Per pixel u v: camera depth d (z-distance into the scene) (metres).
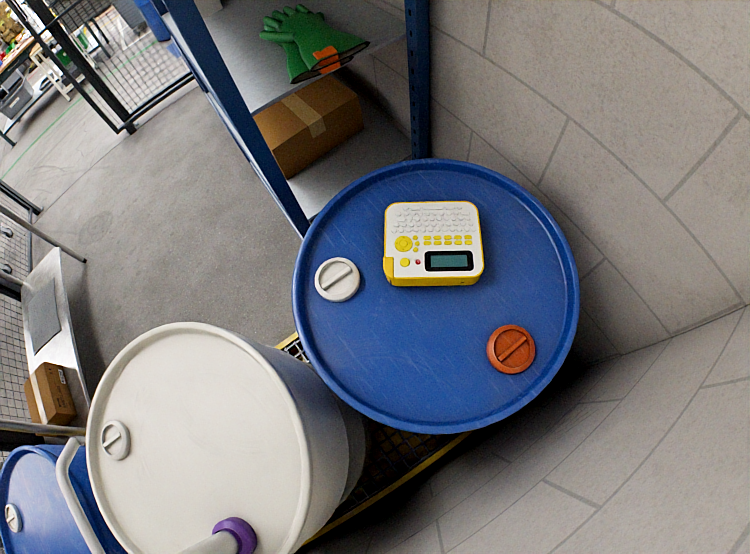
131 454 0.503
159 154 2.007
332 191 0.980
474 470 0.815
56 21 1.179
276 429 0.504
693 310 0.453
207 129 2.022
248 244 1.654
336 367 0.531
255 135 0.591
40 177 2.231
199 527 0.450
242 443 0.499
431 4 0.564
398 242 0.551
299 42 0.601
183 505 0.466
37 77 3.418
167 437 0.511
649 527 0.203
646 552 0.179
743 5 0.152
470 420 0.469
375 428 1.282
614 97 0.389
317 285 0.568
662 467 0.264
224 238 1.685
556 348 0.500
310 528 0.473
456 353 0.519
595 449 0.433
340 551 0.834
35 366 1.278
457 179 0.632
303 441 0.473
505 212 0.596
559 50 0.416
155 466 0.493
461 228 0.549
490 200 0.608
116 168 2.038
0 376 1.553
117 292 1.653
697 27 0.218
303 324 0.544
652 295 0.534
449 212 0.561
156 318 1.565
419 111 0.812
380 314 0.554
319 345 0.546
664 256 0.465
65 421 1.124
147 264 1.691
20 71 3.568
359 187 0.633
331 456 0.572
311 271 0.594
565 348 0.480
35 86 2.705
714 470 0.190
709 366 0.335
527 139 0.611
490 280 0.554
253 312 1.521
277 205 1.623
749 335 0.288
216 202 1.778
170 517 0.458
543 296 0.534
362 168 0.999
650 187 0.423
